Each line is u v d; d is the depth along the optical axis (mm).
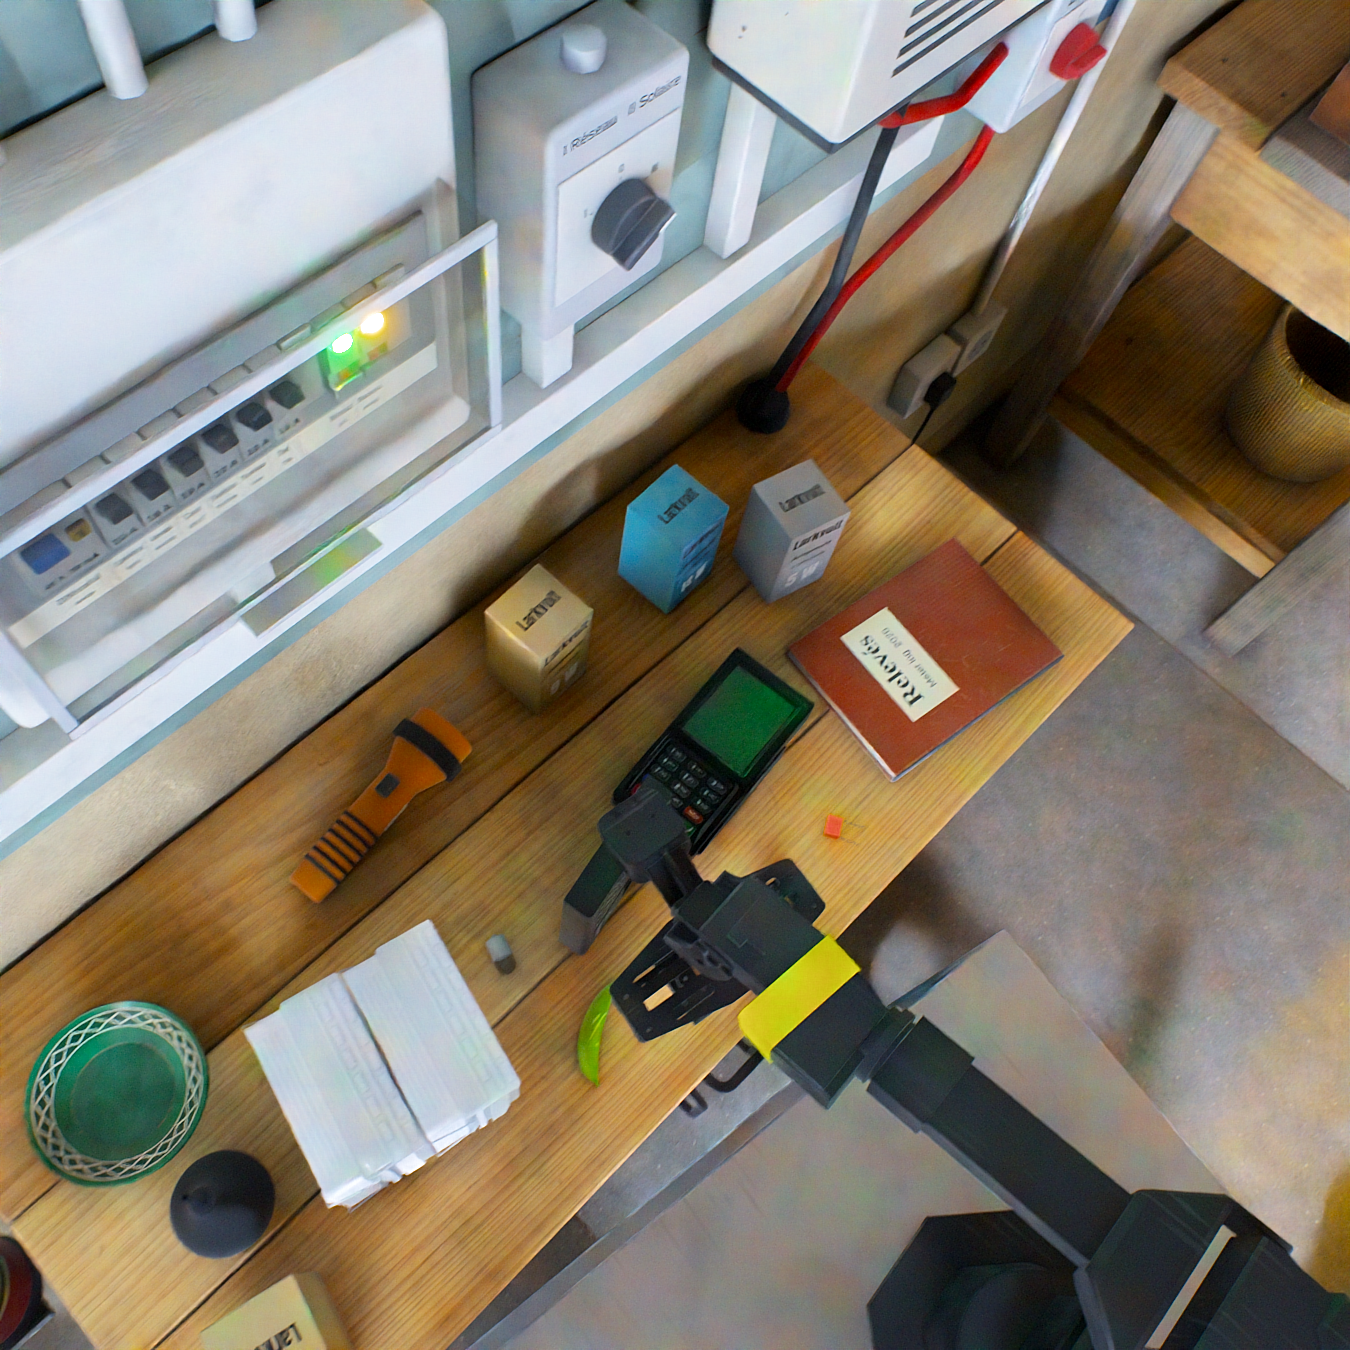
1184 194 1568
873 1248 980
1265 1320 570
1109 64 1341
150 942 956
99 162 438
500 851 1008
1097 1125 1034
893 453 1209
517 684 1038
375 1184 819
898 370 1588
